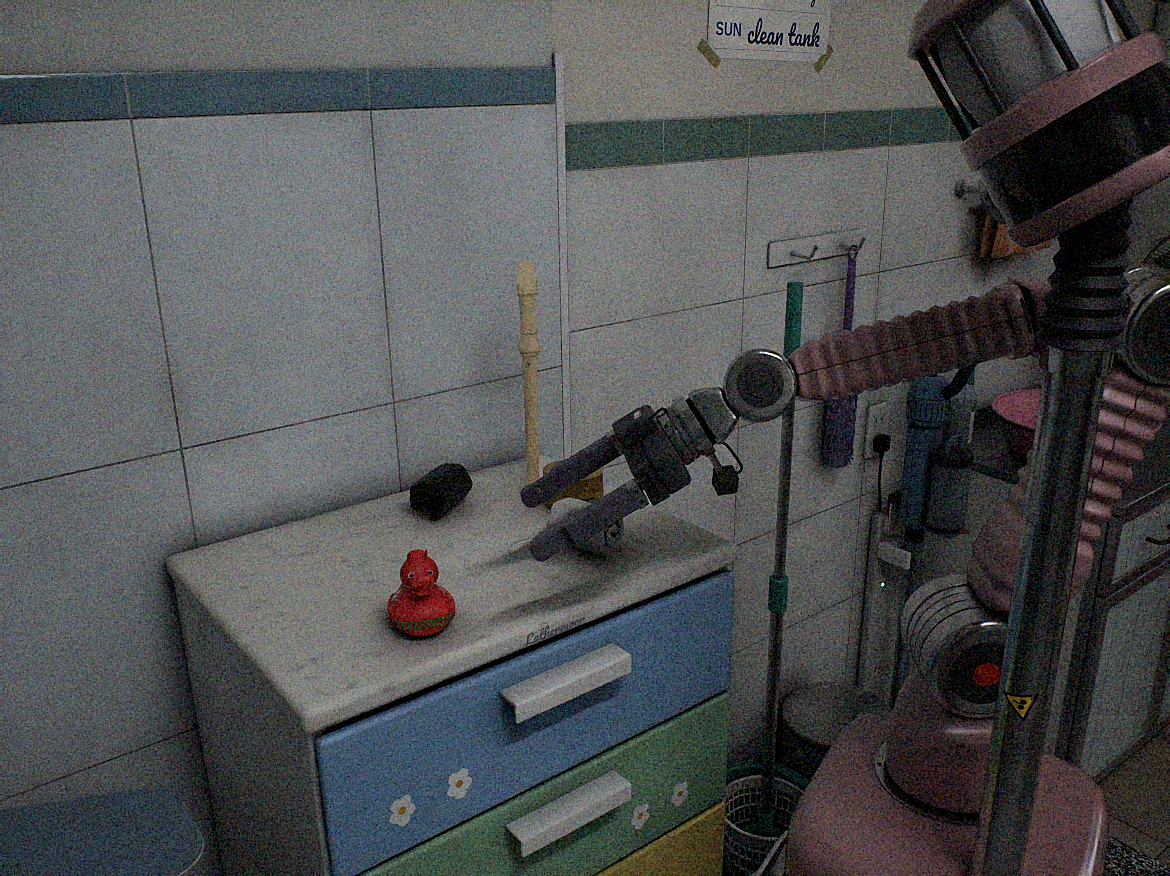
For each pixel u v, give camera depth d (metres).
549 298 1.575
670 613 1.244
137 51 1.139
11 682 1.224
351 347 1.389
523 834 1.147
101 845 1.120
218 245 1.243
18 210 1.100
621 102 1.576
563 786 1.205
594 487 1.391
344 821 1.018
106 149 1.139
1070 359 0.834
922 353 1.008
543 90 1.471
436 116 1.378
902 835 1.121
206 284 1.247
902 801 1.167
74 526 1.223
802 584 2.202
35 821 1.157
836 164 1.918
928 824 1.135
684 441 1.037
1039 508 0.889
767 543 2.088
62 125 1.105
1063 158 0.749
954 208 2.191
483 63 1.410
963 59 0.790
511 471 1.548
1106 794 2.419
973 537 2.299
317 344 1.357
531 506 1.138
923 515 2.193
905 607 1.195
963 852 1.094
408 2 1.320
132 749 1.342
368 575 1.229
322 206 1.312
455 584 1.204
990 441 2.372
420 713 1.042
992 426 2.472
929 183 2.113
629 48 1.559
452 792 1.097
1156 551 2.209
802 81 1.809
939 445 2.159
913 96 2.012
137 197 1.172
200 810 1.429
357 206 1.342
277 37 1.230
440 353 1.479
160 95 1.159
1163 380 0.993
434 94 1.368
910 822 1.139
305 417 1.374
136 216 1.177
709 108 1.691
